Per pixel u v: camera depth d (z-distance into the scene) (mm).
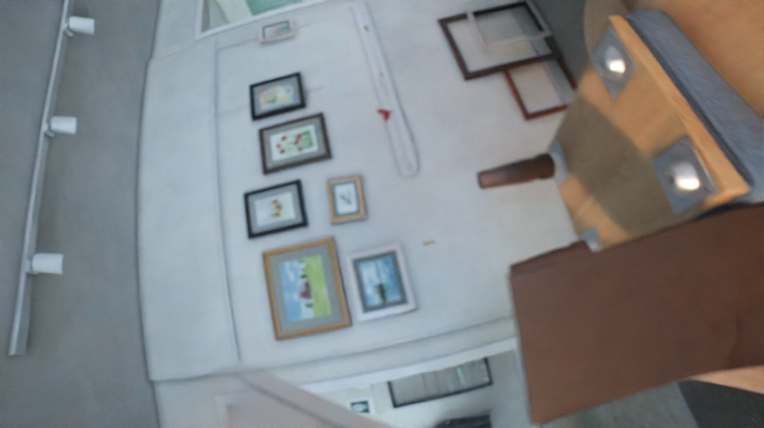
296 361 1638
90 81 1674
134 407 1481
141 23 2281
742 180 275
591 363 296
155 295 1796
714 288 289
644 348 293
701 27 329
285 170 1942
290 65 2163
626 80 365
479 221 1767
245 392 56
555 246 1694
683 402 1478
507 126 1909
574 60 1828
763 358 285
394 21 2204
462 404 3851
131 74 2096
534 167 575
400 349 1659
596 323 297
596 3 837
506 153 1862
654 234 294
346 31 2210
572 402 296
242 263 1809
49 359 1134
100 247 1570
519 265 526
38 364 1092
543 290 301
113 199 1751
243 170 1967
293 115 2044
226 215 1896
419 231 1779
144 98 2224
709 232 290
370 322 1670
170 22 2503
